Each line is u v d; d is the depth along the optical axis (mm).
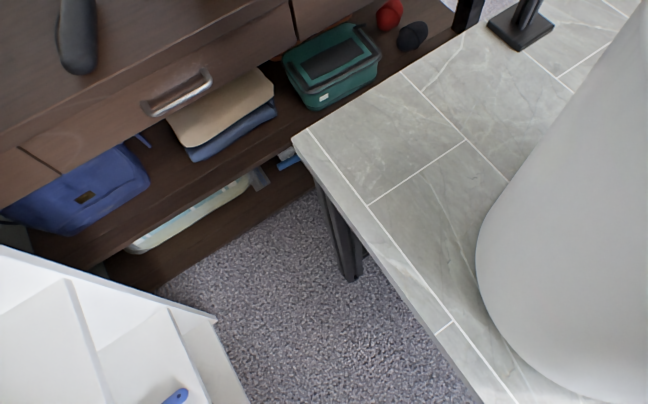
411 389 975
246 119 836
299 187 1107
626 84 154
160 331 789
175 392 724
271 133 878
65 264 790
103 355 779
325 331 1048
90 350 497
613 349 207
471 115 459
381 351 1016
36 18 546
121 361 771
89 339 508
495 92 470
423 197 422
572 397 336
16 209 679
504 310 319
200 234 1073
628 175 152
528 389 341
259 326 1067
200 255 1049
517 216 268
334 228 666
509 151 436
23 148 513
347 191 432
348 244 755
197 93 563
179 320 912
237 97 800
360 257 902
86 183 726
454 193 421
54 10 550
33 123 479
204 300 1109
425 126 458
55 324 509
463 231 403
